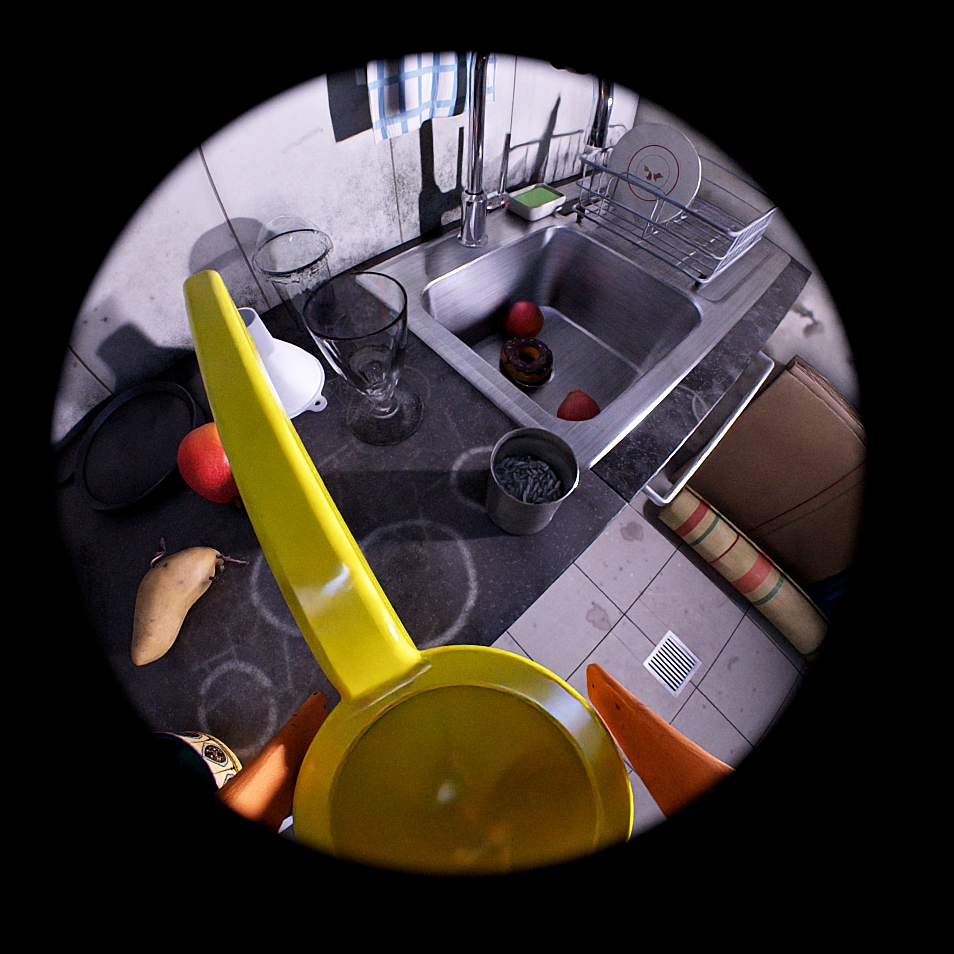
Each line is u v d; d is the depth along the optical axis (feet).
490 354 2.286
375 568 1.110
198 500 1.211
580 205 2.049
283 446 0.262
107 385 1.336
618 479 1.256
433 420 1.372
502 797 0.281
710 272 1.895
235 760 0.788
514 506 0.976
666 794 0.168
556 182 2.348
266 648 0.993
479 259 1.858
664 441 1.332
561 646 3.334
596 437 1.327
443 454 1.301
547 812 0.254
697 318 1.718
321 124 1.228
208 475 1.053
